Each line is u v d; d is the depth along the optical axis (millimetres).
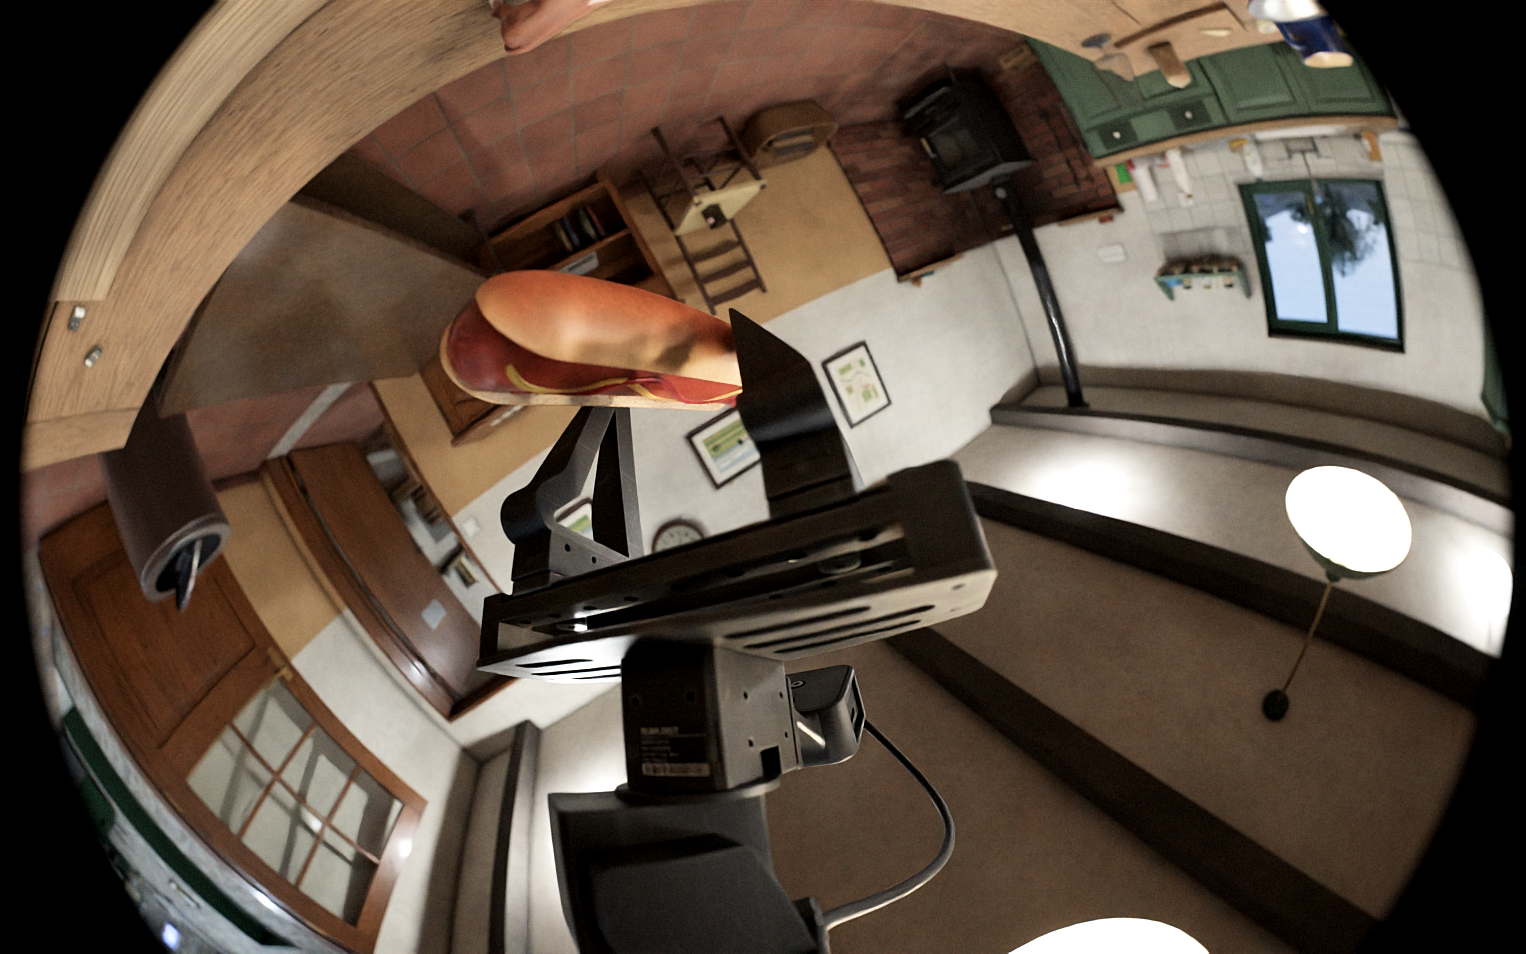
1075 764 770
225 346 327
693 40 831
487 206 1209
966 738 1136
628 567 104
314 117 86
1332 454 681
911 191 2282
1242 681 647
